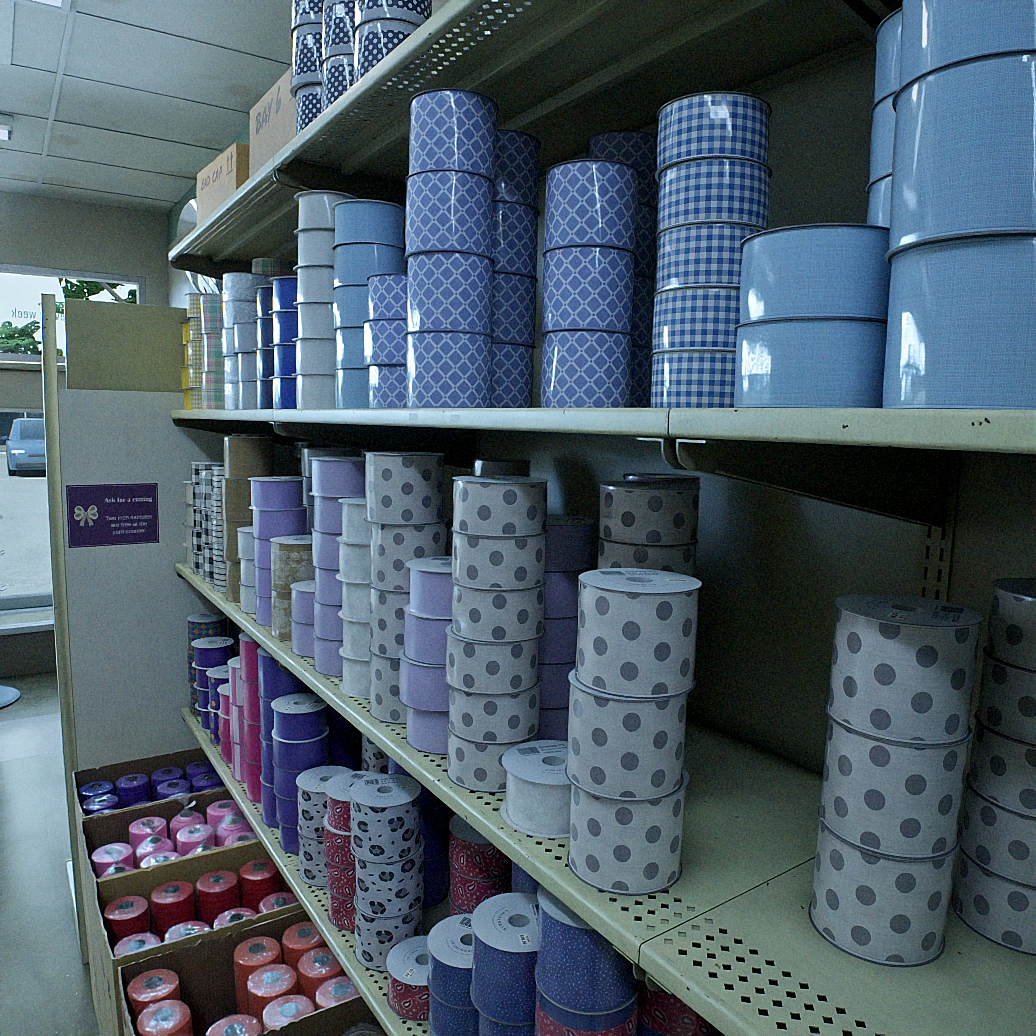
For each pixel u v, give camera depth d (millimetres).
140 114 3528
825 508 1033
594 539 1438
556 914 836
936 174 456
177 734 2527
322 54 1277
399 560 1165
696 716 1246
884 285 549
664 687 742
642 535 899
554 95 1148
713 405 813
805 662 1070
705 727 1208
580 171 949
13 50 2857
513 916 997
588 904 751
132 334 2349
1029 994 620
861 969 656
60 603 2289
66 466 2255
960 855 740
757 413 558
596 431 708
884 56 620
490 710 963
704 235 796
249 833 1942
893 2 731
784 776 1038
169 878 1747
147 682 2455
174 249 2242
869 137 949
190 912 1692
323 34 1266
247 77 3135
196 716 2428
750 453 678
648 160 1127
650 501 892
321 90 1359
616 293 974
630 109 1194
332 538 1377
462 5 862
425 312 1029
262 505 1694
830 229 540
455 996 1062
